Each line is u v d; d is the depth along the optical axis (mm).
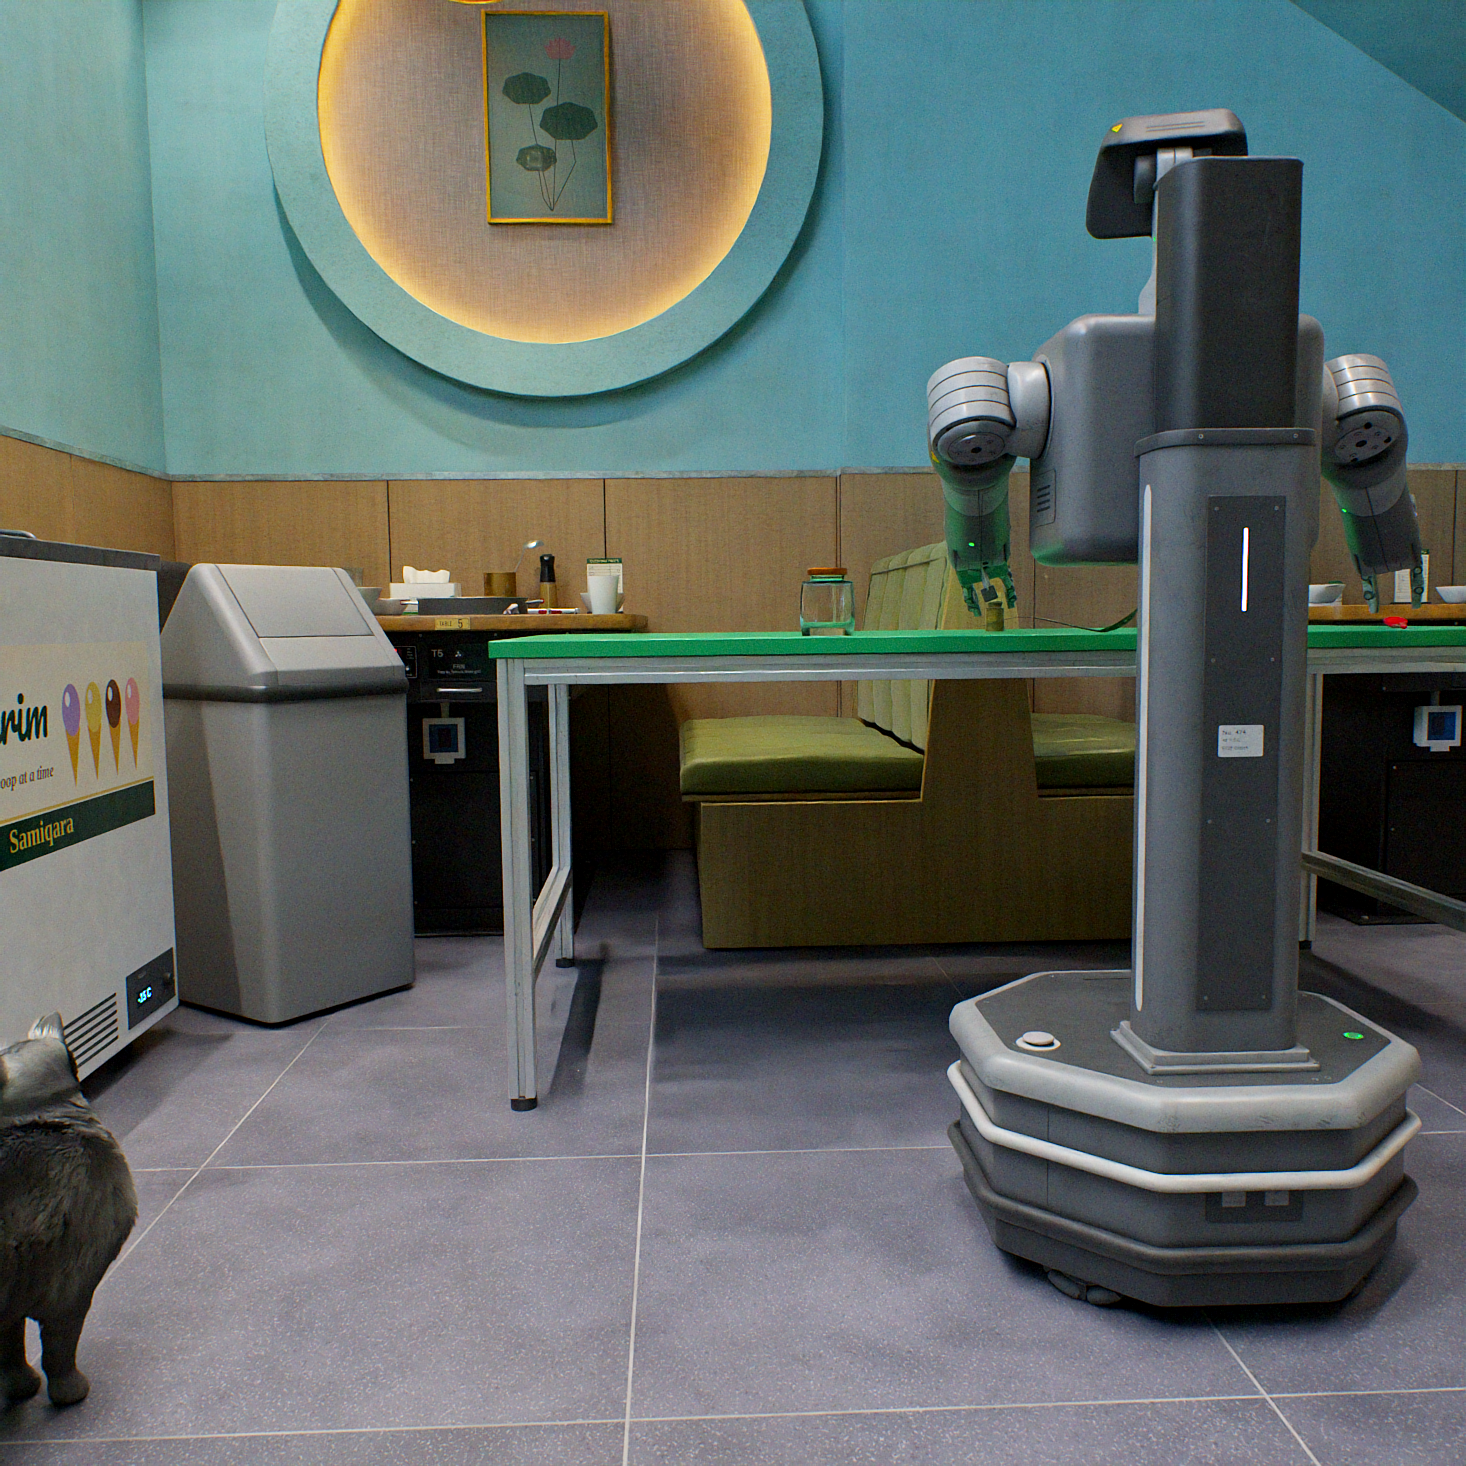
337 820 2463
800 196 3984
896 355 4031
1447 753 3100
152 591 2270
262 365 4028
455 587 3915
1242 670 1327
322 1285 1459
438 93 3975
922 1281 1453
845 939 2899
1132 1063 1391
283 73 3886
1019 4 3951
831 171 4049
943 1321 1370
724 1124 1911
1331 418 1497
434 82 3971
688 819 4196
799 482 4113
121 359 3729
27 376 3183
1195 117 1479
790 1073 2123
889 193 3985
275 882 2358
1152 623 1357
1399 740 3092
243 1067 2182
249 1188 1713
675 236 4044
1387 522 1687
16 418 3127
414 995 2592
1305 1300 1333
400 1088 2075
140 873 2201
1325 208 4047
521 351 3990
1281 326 1314
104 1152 1238
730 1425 1197
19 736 1802
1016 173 3996
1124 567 4102
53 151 3336
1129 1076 1352
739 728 3637
